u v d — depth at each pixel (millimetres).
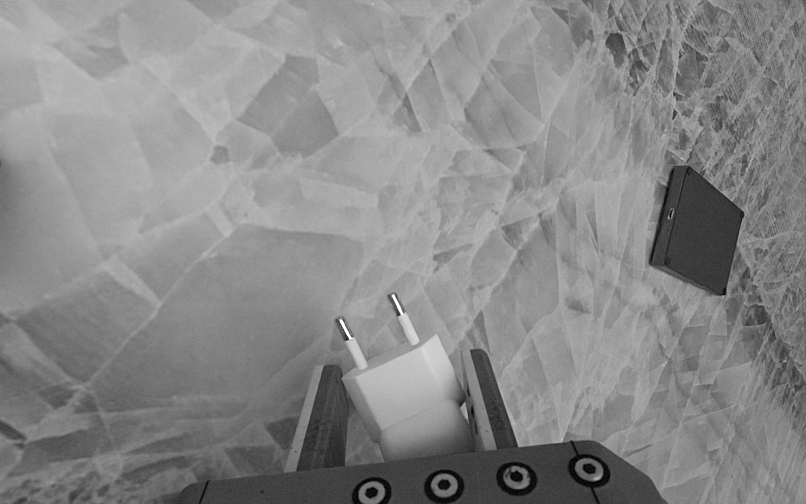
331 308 259
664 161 415
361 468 110
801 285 600
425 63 277
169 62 207
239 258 231
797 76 539
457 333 308
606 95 365
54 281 193
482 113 302
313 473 110
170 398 220
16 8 179
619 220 388
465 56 291
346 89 252
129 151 203
